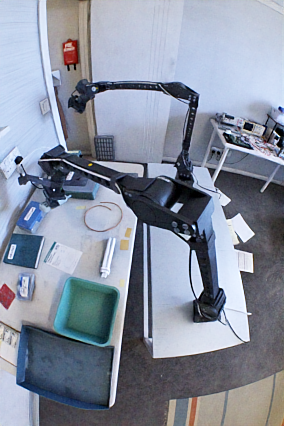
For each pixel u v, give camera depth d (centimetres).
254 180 219.5
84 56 109.0
